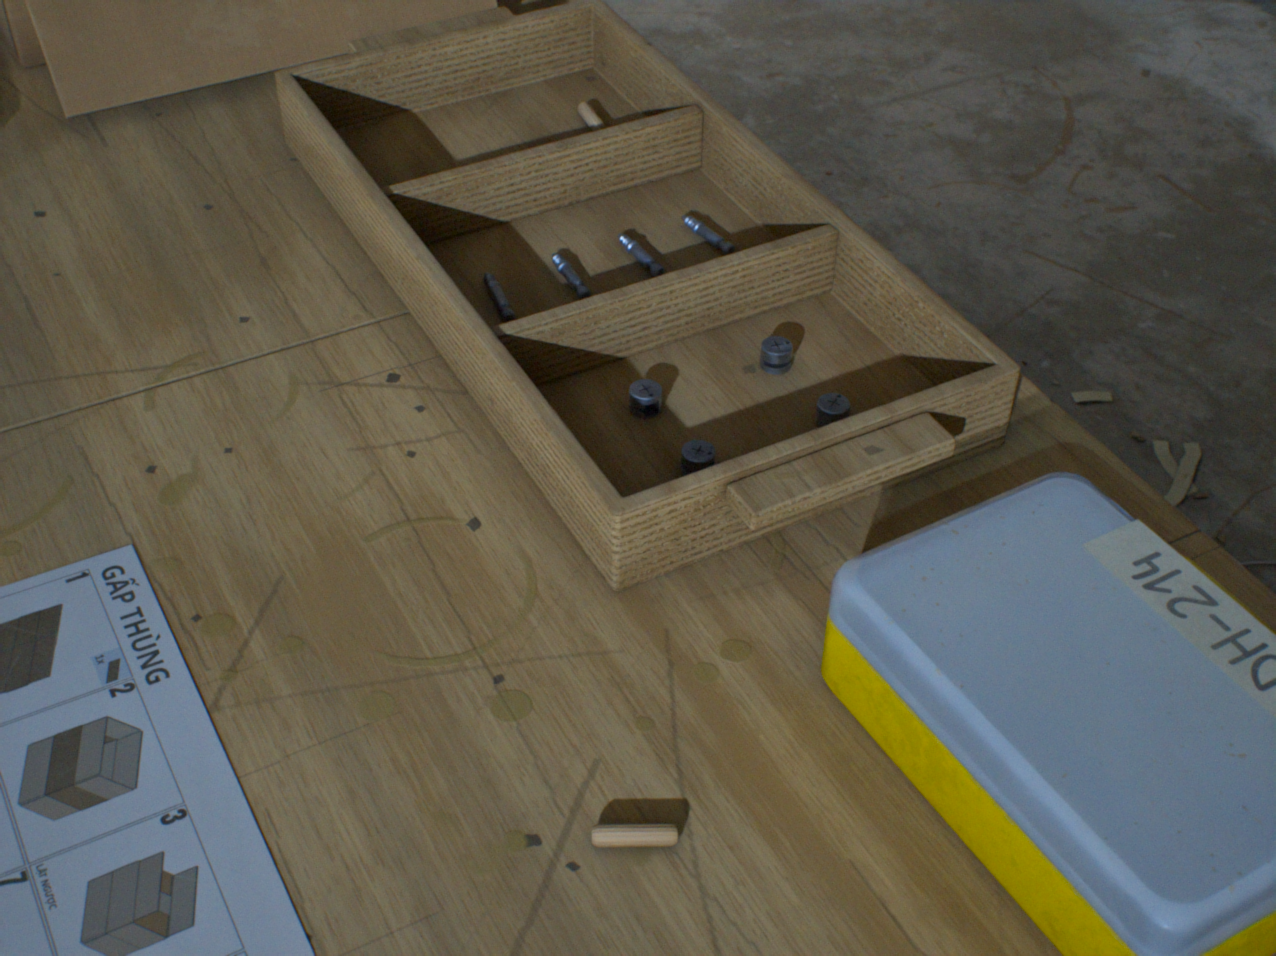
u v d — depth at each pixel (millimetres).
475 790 597
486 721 620
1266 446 1971
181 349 788
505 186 848
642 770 604
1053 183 2404
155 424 747
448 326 759
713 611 664
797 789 598
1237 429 1994
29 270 835
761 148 844
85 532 694
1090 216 2339
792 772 604
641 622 659
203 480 719
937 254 2266
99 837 579
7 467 724
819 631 656
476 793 596
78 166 909
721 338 791
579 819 587
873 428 686
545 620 659
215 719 620
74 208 878
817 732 618
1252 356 2101
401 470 725
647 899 563
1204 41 2732
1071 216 2339
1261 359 2097
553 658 644
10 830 581
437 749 610
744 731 618
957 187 2394
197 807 589
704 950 549
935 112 2554
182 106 959
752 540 693
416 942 550
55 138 930
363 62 914
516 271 830
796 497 655
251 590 670
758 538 694
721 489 662
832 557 687
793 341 789
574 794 596
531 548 690
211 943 549
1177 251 2276
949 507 711
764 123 2524
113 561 681
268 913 557
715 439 735
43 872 569
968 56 2689
